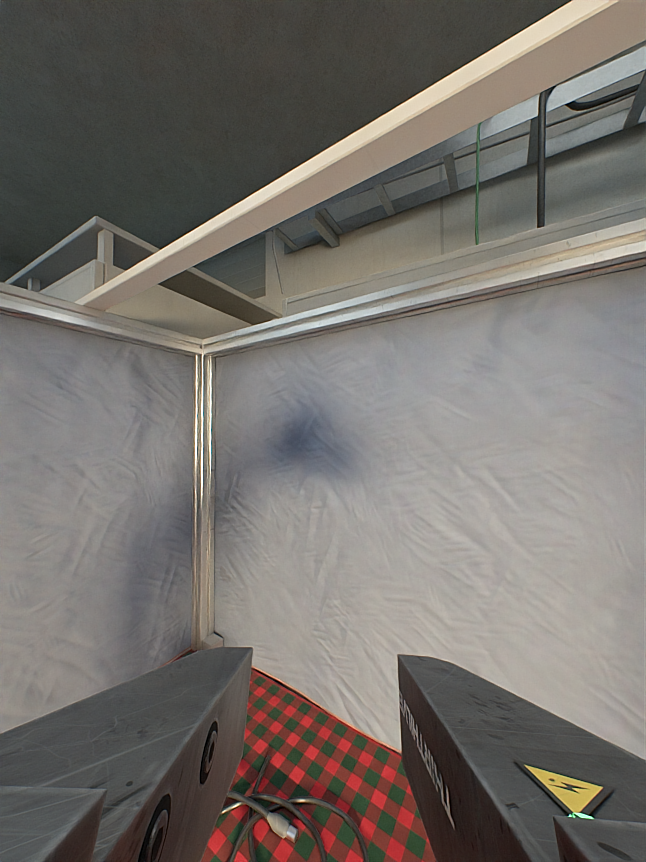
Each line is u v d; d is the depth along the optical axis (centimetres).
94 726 5.3
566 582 41.2
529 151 82.3
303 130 107.2
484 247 57.0
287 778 49.3
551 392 42.6
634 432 38.2
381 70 89.5
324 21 78.8
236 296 108.7
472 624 47.7
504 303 46.2
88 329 59.6
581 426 40.9
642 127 76.2
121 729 5.2
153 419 72.9
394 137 25.3
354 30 80.6
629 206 47.1
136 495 69.1
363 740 55.3
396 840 41.7
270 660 70.1
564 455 41.7
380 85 93.4
